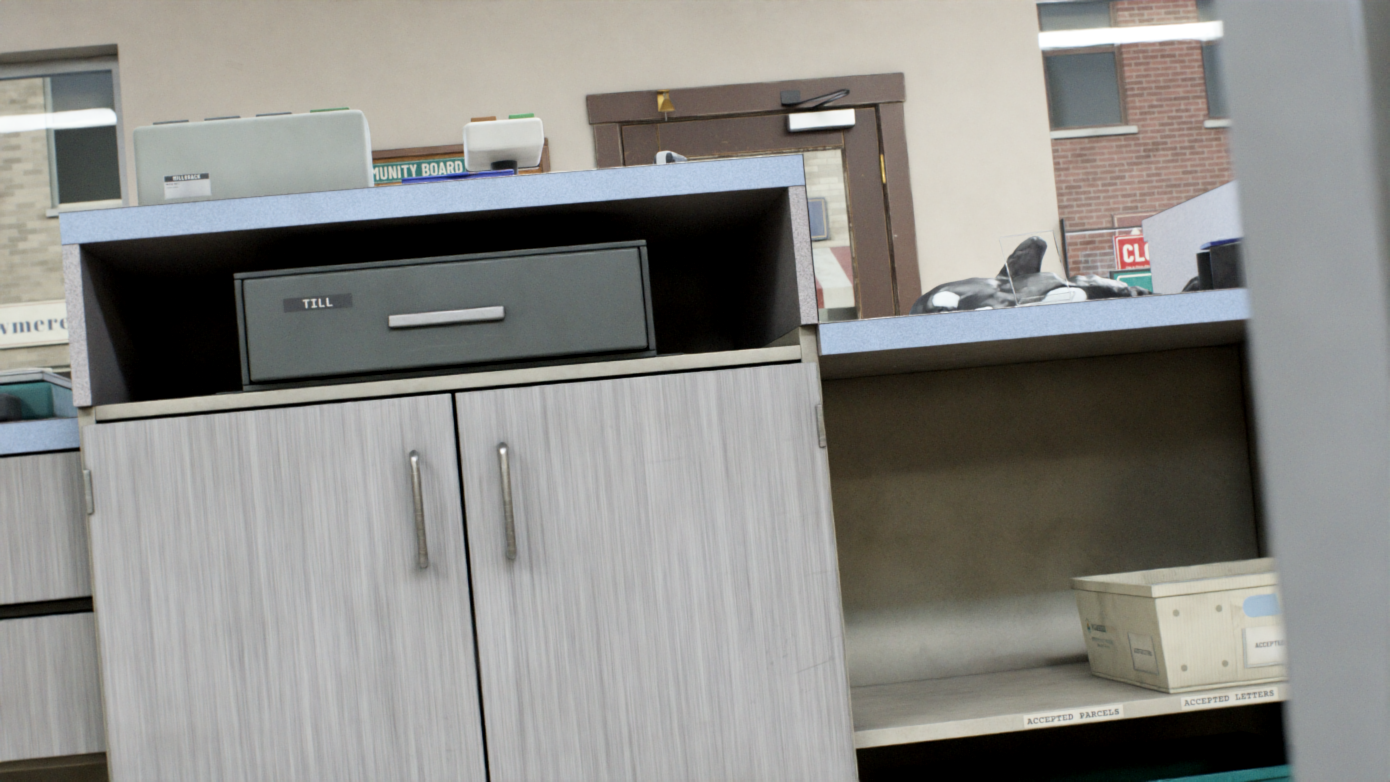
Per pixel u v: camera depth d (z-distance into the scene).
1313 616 0.377
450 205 2.332
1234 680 2.457
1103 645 2.677
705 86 7.950
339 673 2.297
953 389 2.951
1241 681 2.459
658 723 2.330
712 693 2.337
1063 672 2.830
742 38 7.994
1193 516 2.978
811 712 2.348
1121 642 2.599
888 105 8.021
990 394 2.956
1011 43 8.101
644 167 2.357
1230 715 2.969
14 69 7.885
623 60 7.943
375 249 2.579
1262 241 0.380
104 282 2.447
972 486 2.947
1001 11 8.104
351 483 2.308
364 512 2.308
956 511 2.943
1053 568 2.953
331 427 2.309
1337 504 0.376
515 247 2.689
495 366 2.353
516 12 7.911
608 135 7.905
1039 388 2.964
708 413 2.352
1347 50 0.376
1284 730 2.943
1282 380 0.379
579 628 2.326
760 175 2.370
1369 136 0.384
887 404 2.941
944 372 2.951
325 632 2.297
